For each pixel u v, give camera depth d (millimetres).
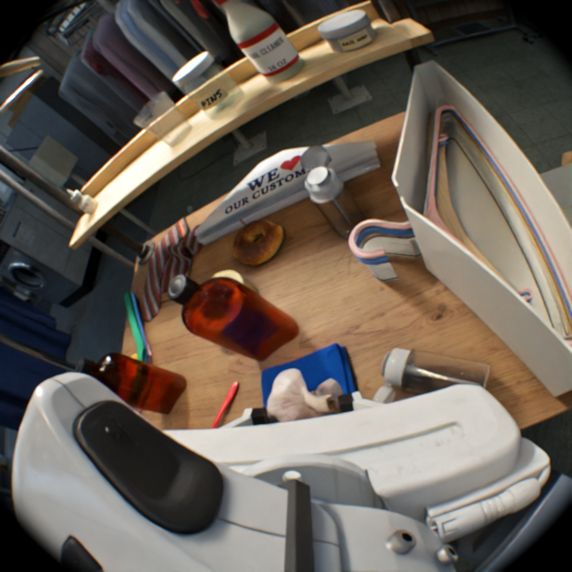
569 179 420
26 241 2441
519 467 85
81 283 2984
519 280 351
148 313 734
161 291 732
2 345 900
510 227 378
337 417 153
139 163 595
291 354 496
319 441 133
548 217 256
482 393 134
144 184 537
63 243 2880
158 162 531
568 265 236
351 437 131
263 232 614
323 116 2243
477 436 101
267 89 441
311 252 560
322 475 96
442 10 1884
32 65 345
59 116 2168
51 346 1170
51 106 2062
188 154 495
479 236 407
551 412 263
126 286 2676
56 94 2119
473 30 1687
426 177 465
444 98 440
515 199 335
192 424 534
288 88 410
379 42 358
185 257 710
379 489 90
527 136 1292
